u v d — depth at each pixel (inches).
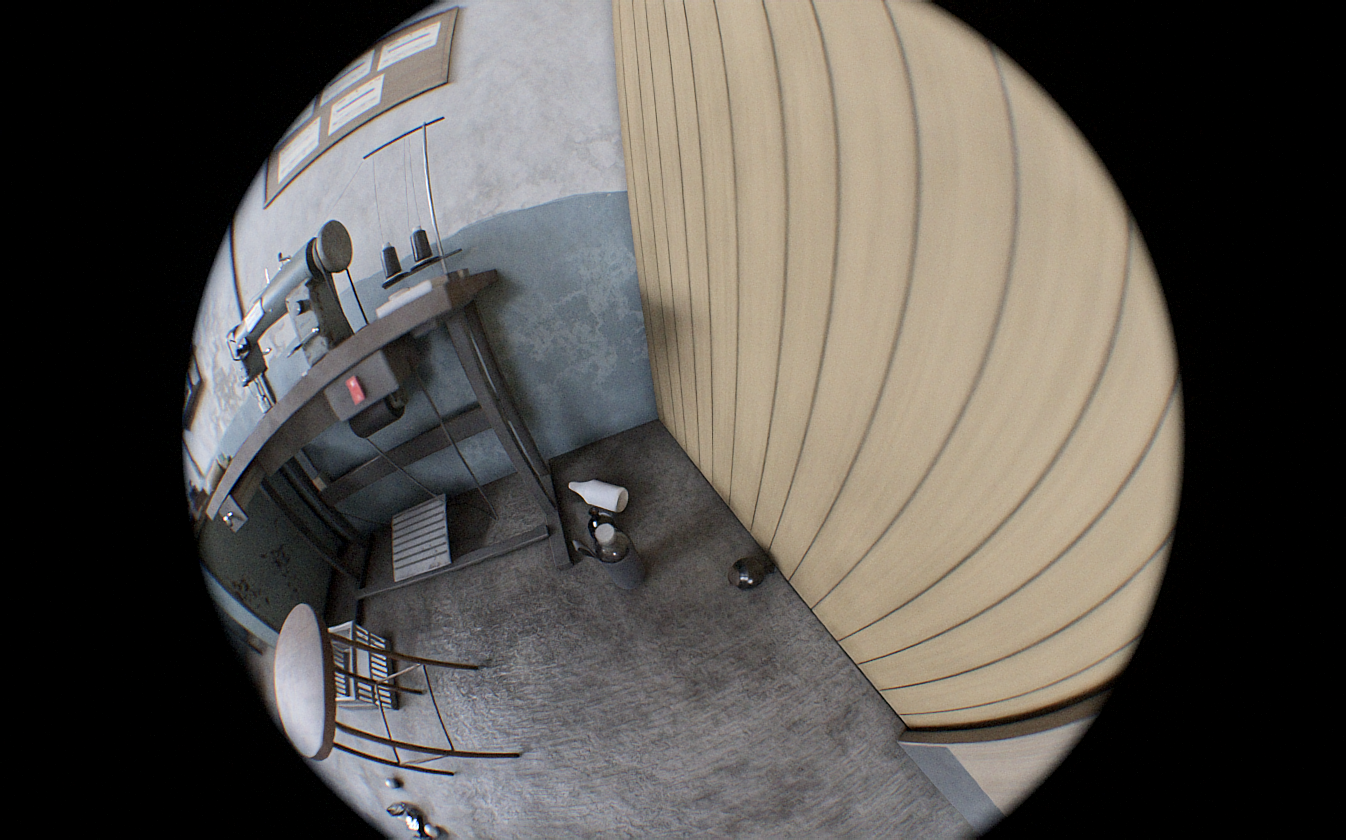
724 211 15.41
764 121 8.63
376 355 9.08
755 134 9.67
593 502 34.00
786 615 23.28
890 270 8.41
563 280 30.13
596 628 23.46
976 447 7.37
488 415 22.97
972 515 7.89
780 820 6.78
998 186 2.51
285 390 11.66
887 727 11.68
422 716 11.11
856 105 4.60
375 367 9.32
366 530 29.46
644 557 29.81
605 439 46.24
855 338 11.60
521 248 25.27
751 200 13.00
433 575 24.55
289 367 11.29
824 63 3.67
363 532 29.13
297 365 12.40
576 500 36.62
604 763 12.57
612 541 21.98
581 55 10.55
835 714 14.51
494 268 24.98
